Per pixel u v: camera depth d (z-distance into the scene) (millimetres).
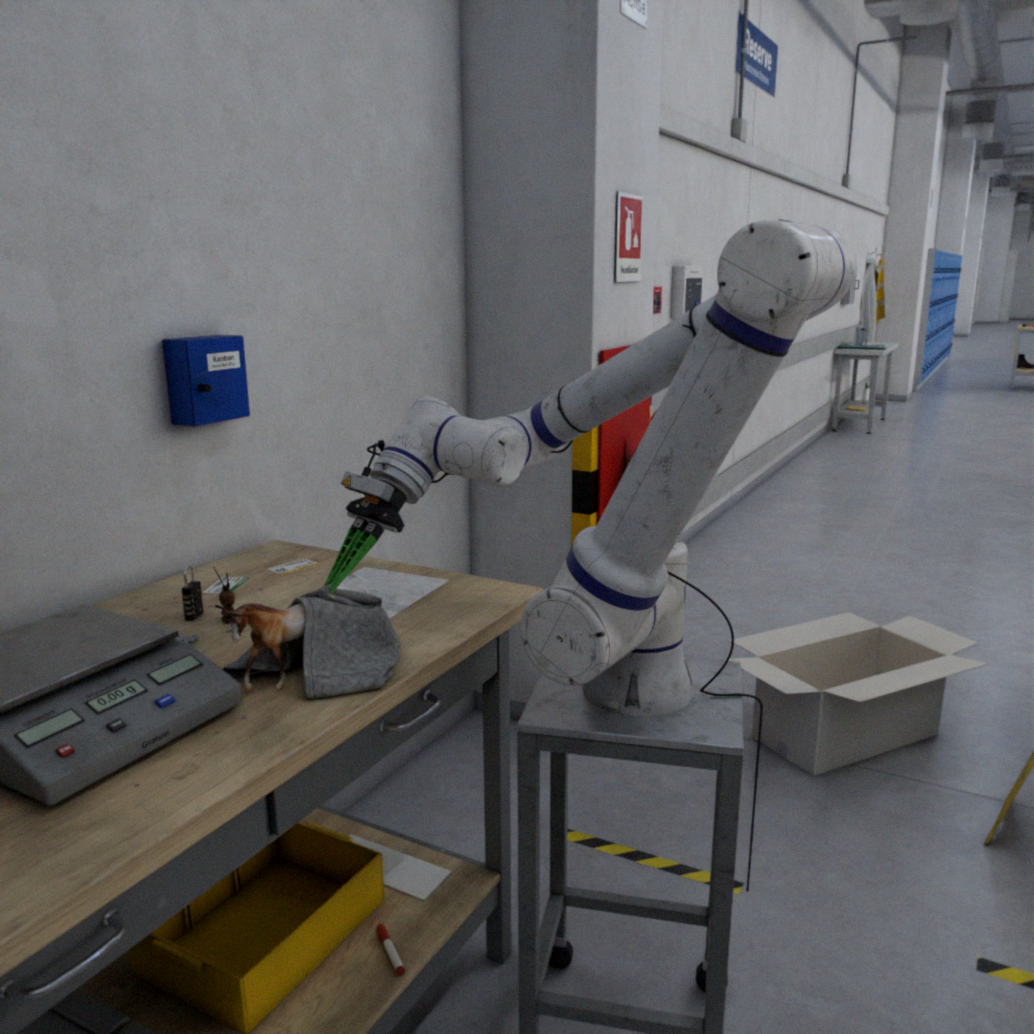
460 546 3039
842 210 8150
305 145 2168
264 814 1273
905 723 2957
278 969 1617
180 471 1964
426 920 1842
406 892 1920
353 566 1467
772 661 3012
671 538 1308
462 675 1716
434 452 1499
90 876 972
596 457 2814
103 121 1698
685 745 1475
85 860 999
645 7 2707
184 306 1917
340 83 2246
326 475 2390
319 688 1369
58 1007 1545
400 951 1758
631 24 2645
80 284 1700
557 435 1527
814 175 6749
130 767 1188
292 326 2208
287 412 2231
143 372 1848
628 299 2890
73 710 1181
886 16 8180
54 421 1689
